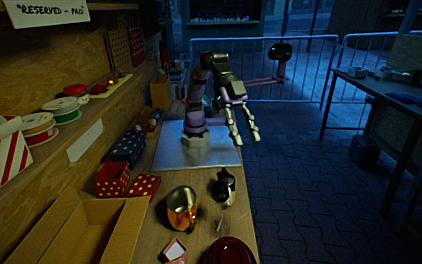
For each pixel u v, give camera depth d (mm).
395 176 1471
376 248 1416
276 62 5534
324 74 4514
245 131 2587
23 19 357
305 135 2492
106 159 937
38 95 611
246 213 682
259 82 919
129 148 871
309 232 1485
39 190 626
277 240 1436
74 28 755
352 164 2066
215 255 504
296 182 1863
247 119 460
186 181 804
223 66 495
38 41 613
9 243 556
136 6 827
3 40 523
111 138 1005
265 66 5220
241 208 698
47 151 454
